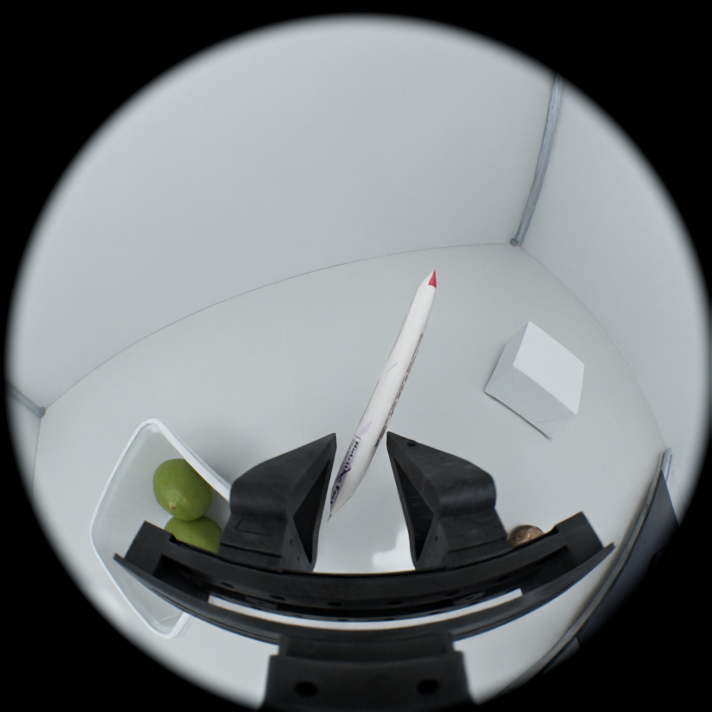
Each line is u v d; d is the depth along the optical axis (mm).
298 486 74
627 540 138
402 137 273
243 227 309
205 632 108
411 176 345
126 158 105
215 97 112
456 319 382
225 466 242
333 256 430
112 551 91
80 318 213
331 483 243
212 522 181
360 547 205
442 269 463
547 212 444
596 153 176
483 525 57
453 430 279
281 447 261
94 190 100
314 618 51
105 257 192
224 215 277
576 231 388
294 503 69
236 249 331
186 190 212
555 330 392
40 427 180
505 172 377
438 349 346
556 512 210
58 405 230
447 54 109
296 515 95
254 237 331
